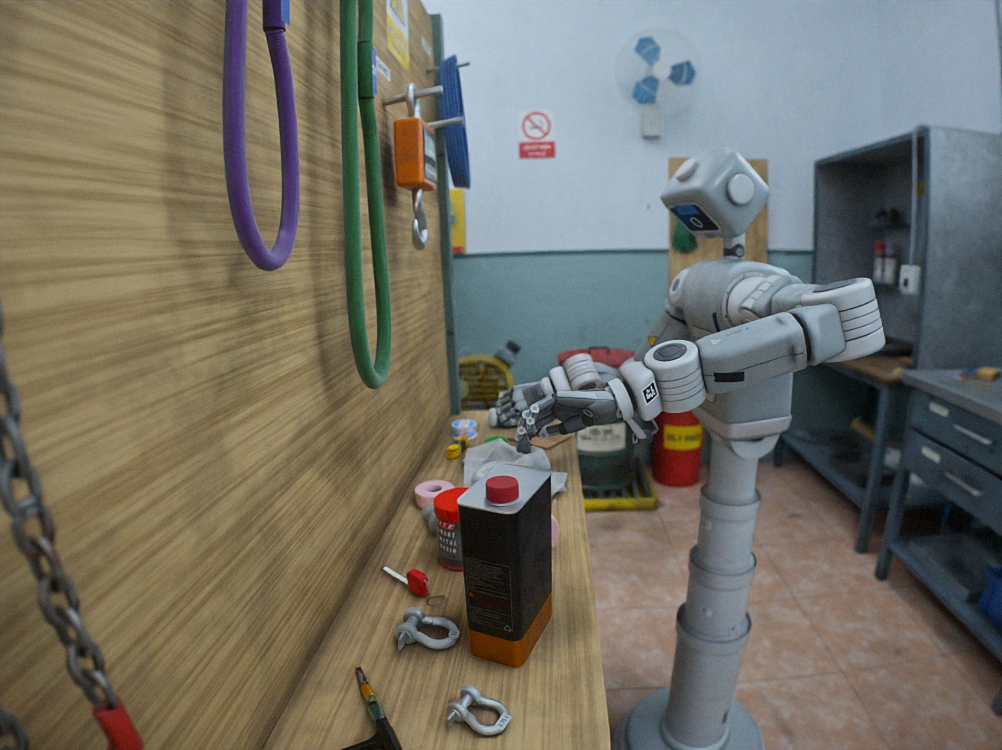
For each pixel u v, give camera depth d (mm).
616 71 2394
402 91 944
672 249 2819
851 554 2033
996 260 1741
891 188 2548
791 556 2079
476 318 3007
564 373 972
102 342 280
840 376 2921
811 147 2637
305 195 562
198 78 357
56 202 240
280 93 402
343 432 674
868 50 2469
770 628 1665
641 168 2748
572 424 561
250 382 455
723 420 867
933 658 1381
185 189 356
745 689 1412
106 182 276
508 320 2997
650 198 2782
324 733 436
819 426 3001
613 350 2796
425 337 1141
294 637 504
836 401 2957
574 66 2645
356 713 463
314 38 558
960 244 1744
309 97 558
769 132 2641
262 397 475
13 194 211
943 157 1675
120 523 288
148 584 307
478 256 2925
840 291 495
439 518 703
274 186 492
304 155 555
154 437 326
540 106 2710
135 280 308
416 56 1042
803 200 2710
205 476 382
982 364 1843
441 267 1318
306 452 565
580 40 2608
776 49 2526
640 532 2387
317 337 600
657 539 2316
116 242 289
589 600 636
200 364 381
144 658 292
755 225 2750
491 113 2738
